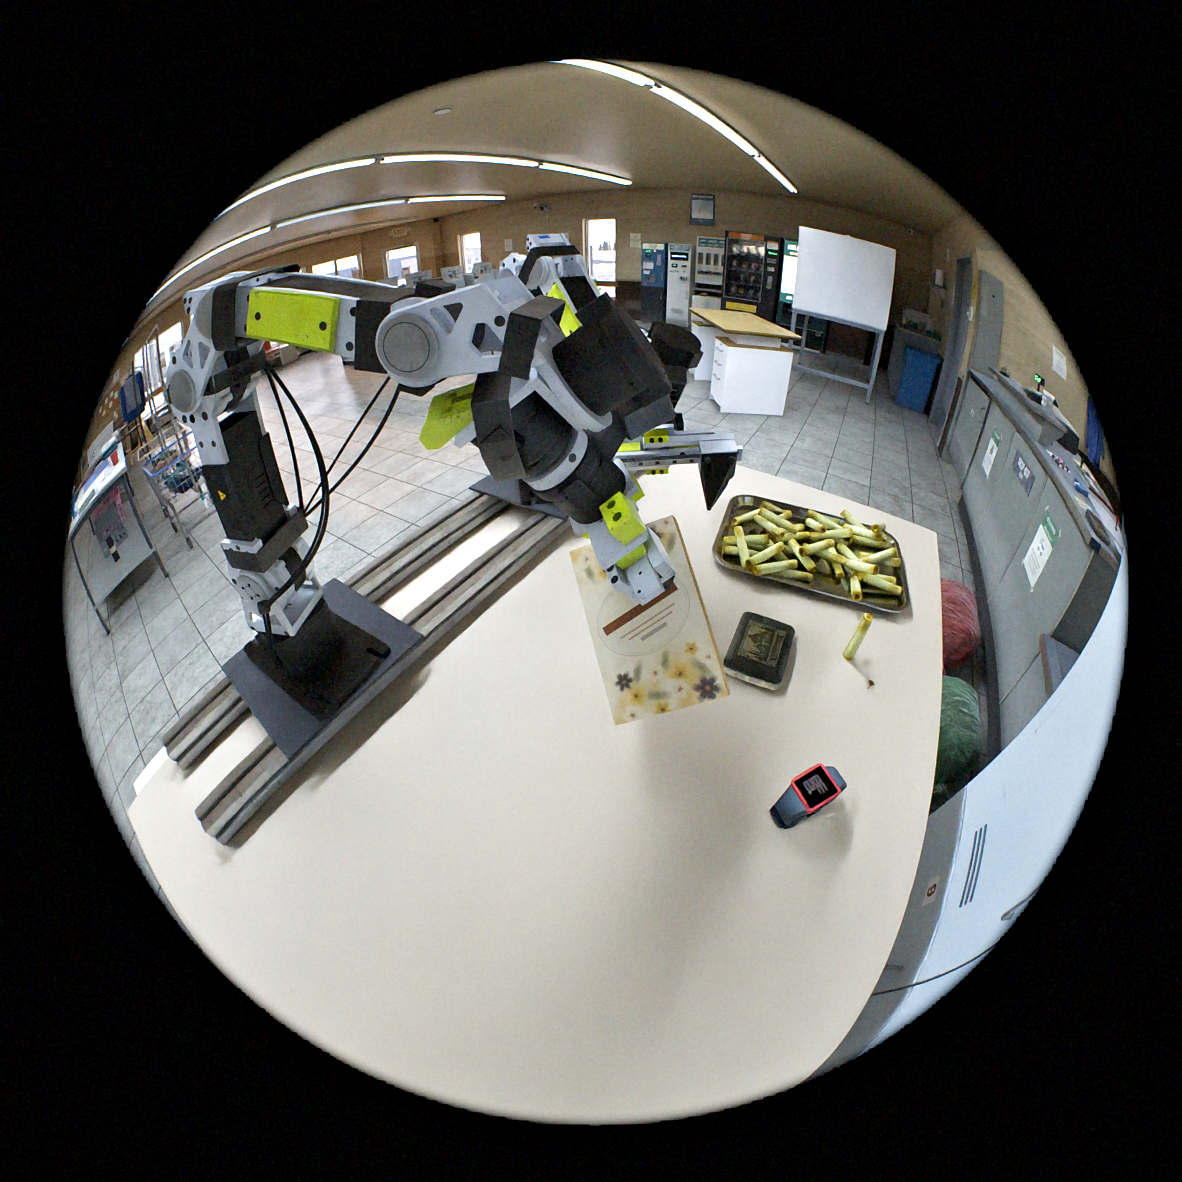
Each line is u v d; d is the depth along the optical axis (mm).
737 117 1888
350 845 389
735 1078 208
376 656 527
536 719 516
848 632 607
